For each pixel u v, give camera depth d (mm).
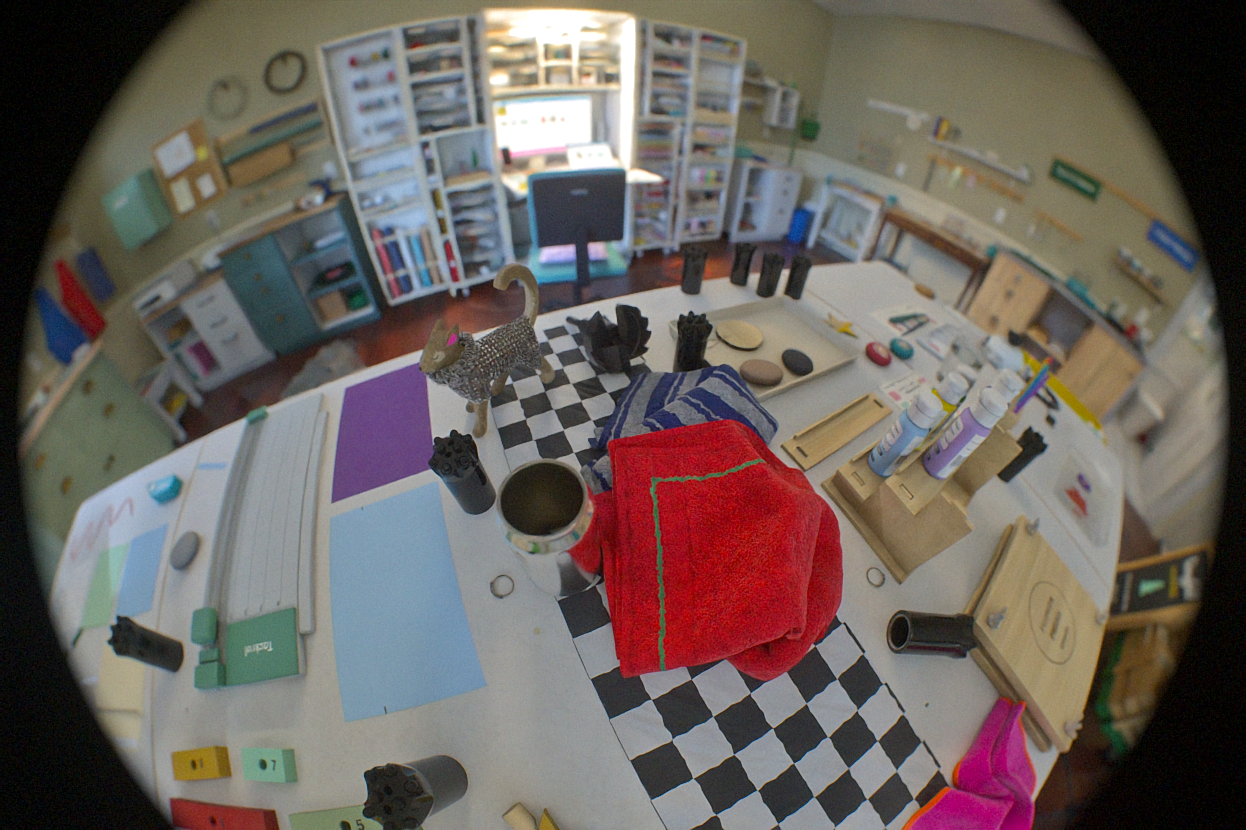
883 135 2279
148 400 1098
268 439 368
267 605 229
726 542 281
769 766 186
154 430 1108
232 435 383
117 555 206
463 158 1855
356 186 1559
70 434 495
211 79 740
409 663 232
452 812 156
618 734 209
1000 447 287
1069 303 1390
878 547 303
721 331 534
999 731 147
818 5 1801
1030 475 358
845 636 252
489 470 369
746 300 629
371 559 291
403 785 120
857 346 549
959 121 1600
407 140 1499
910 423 274
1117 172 686
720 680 236
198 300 1316
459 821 152
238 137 1111
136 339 1191
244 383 1749
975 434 227
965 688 197
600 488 339
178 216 1125
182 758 96
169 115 686
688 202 2661
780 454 390
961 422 240
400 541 307
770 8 1795
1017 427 429
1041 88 870
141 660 119
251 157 1253
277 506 303
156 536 248
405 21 1185
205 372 1646
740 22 1870
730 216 3037
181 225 1182
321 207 1453
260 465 338
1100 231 989
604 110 2139
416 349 1928
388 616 256
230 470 328
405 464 369
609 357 459
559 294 2336
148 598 192
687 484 311
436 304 2286
